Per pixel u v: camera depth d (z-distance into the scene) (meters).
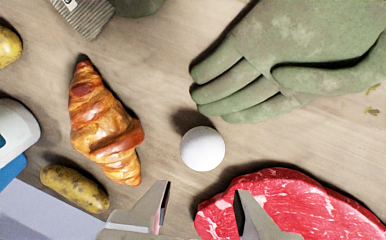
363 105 0.212
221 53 0.217
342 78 0.189
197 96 0.247
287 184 0.254
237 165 0.285
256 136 0.259
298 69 0.197
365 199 0.256
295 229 0.280
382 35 0.176
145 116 0.292
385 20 0.171
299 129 0.240
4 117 0.322
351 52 0.187
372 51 0.181
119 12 0.228
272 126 0.248
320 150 0.244
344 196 0.253
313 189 0.248
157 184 0.164
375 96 0.205
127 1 0.219
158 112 0.283
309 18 0.183
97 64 0.276
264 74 0.214
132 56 0.258
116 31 0.249
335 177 0.254
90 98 0.260
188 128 0.281
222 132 0.270
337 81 0.191
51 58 0.292
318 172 0.257
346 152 0.237
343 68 0.188
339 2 0.174
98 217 0.437
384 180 0.239
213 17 0.214
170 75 0.255
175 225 0.379
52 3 0.246
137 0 0.213
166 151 0.309
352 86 0.190
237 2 0.203
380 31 0.175
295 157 0.257
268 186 0.262
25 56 0.303
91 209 0.366
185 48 0.236
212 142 0.242
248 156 0.275
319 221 0.266
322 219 0.263
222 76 0.228
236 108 0.239
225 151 0.281
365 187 0.249
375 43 0.179
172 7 0.221
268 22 0.195
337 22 0.180
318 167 0.254
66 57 0.285
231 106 0.239
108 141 0.263
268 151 0.263
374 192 0.249
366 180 0.245
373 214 0.262
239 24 0.204
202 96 0.245
